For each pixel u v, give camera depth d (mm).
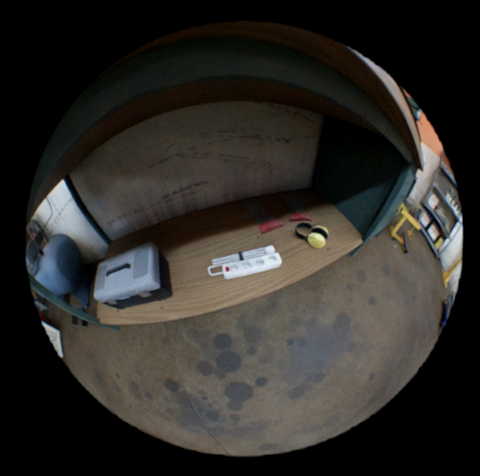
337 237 721
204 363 467
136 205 713
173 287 559
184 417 189
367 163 504
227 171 804
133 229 826
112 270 384
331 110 314
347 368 353
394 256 775
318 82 56
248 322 618
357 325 516
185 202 863
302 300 675
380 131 104
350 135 515
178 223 822
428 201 659
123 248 700
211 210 886
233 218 831
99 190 491
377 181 487
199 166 715
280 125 641
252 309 663
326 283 724
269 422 198
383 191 469
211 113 494
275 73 51
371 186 544
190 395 321
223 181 850
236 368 457
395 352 253
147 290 412
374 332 445
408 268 657
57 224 333
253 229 771
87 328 390
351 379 288
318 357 452
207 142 620
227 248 694
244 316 639
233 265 603
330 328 547
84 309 460
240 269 574
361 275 723
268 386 380
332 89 60
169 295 510
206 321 619
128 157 477
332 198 916
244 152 738
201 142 608
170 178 697
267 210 872
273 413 248
